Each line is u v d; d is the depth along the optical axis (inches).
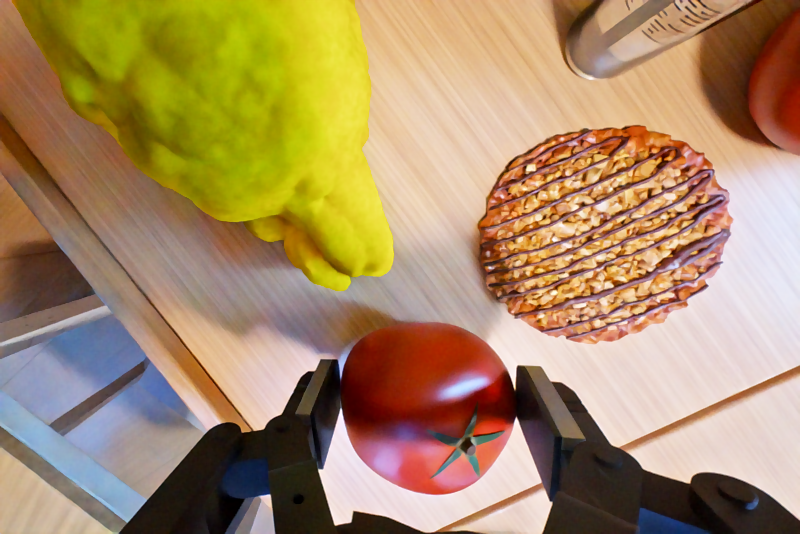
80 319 20.06
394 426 4.33
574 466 3.12
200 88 3.05
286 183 3.92
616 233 5.36
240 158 3.60
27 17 3.29
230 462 3.93
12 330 16.38
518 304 5.86
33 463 12.33
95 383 47.50
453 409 4.32
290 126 3.43
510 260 5.69
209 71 2.96
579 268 5.52
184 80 3.03
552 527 2.48
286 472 3.28
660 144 5.11
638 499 2.77
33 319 17.61
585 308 5.64
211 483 3.62
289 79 3.24
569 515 2.54
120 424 48.02
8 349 16.15
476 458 4.59
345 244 4.60
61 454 13.15
